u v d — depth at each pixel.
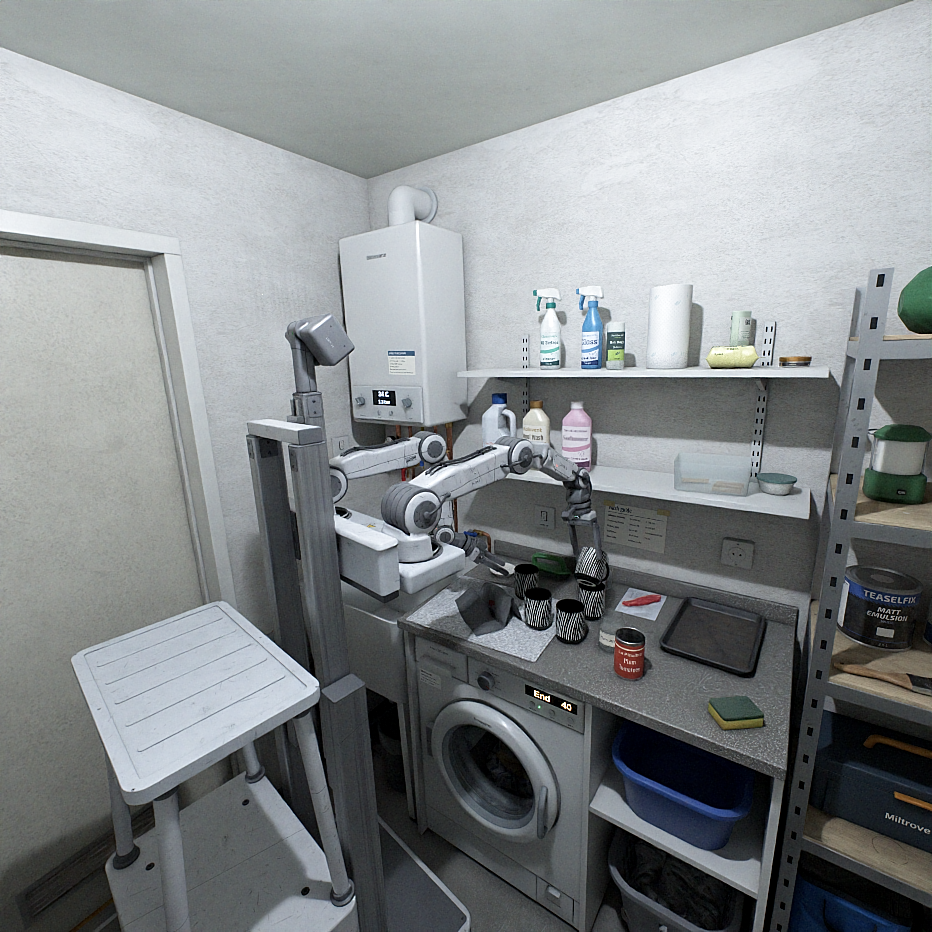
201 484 1.587
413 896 1.378
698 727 1.077
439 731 1.563
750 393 1.398
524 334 1.768
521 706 1.393
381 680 1.734
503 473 1.195
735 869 1.141
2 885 1.360
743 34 1.162
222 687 0.895
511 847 1.549
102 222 1.307
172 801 0.729
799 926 1.276
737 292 1.365
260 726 0.801
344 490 1.300
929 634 1.175
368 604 2.245
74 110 1.234
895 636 1.146
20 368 1.276
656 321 1.345
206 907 1.009
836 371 1.276
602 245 1.547
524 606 1.479
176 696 0.875
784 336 1.324
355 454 1.318
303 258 1.825
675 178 1.394
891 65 1.104
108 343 1.430
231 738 0.770
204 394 1.577
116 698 0.875
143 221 1.385
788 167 1.245
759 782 1.364
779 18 1.109
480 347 1.887
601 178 1.507
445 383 1.804
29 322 1.281
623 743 1.333
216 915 0.994
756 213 1.303
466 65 1.249
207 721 0.812
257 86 1.312
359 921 1.134
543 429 1.611
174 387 1.554
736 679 1.226
